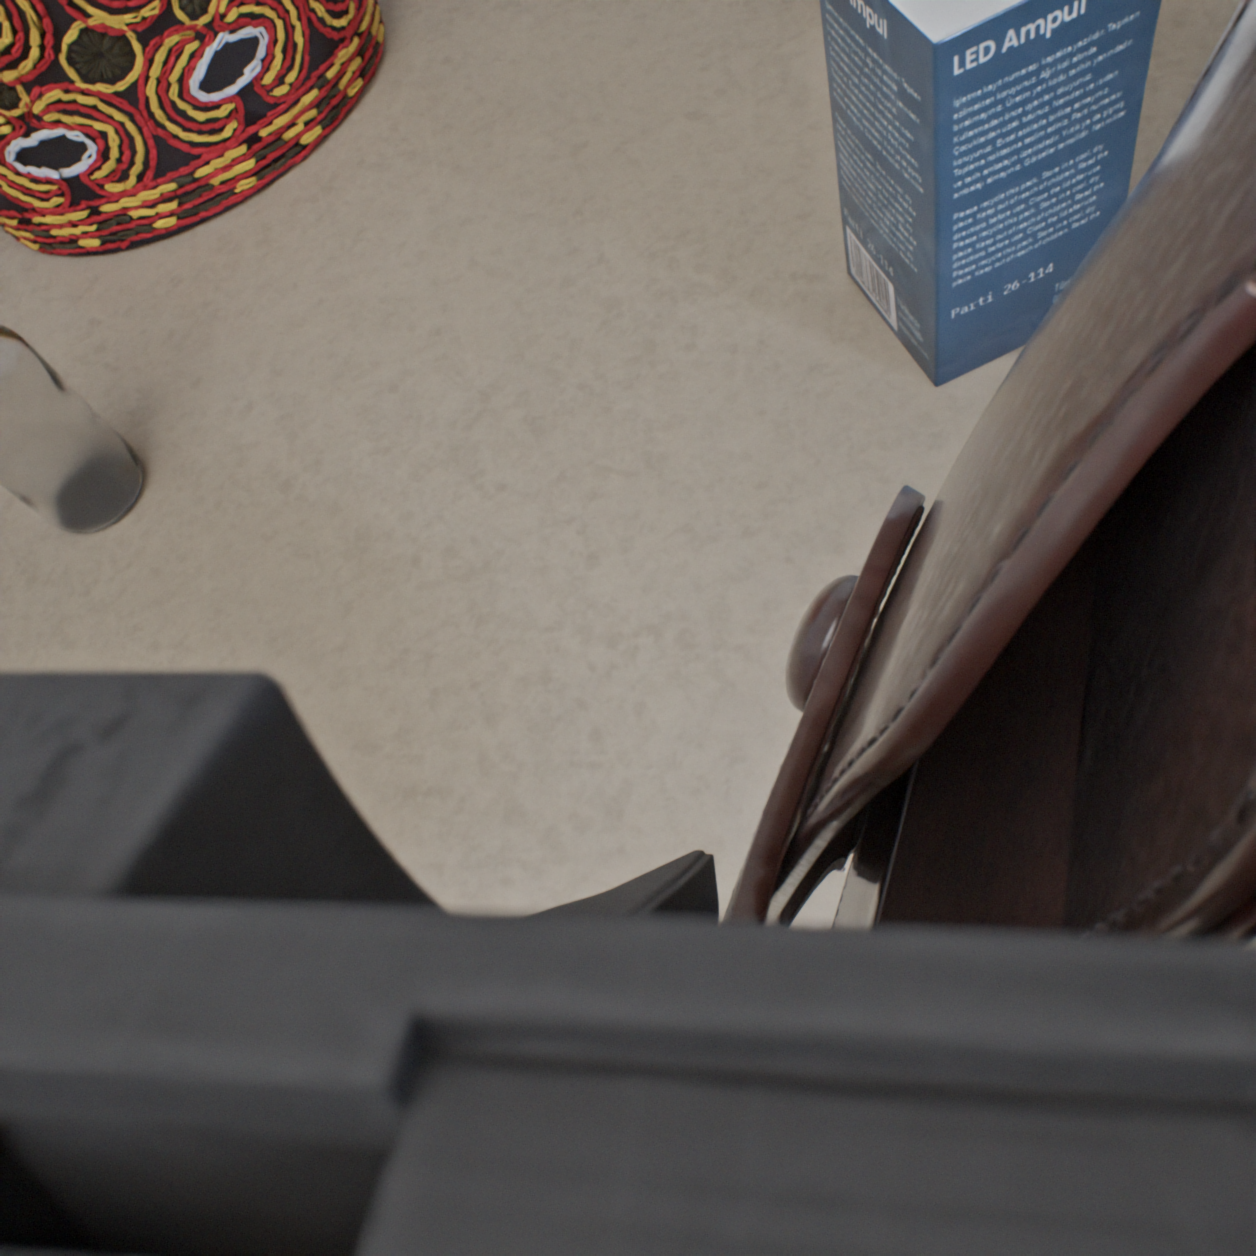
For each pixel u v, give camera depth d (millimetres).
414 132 469
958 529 94
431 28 503
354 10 470
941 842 147
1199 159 80
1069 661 105
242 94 442
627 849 297
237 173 461
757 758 301
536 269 413
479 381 393
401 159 463
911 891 157
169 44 412
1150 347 72
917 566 107
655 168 423
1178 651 72
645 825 299
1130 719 79
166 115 431
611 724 316
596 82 456
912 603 99
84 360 450
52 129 423
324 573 368
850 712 111
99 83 412
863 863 199
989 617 77
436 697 335
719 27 454
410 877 54
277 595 368
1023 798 111
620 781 307
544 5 491
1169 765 68
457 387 394
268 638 360
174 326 446
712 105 432
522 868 302
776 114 421
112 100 418
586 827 303
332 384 409
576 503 357
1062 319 94
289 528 381
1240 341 65
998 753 127
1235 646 62
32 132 423
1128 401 71
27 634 386
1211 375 67
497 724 325
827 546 327
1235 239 68
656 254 401
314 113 467
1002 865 113
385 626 352
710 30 455
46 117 417
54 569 398
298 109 461
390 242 439
